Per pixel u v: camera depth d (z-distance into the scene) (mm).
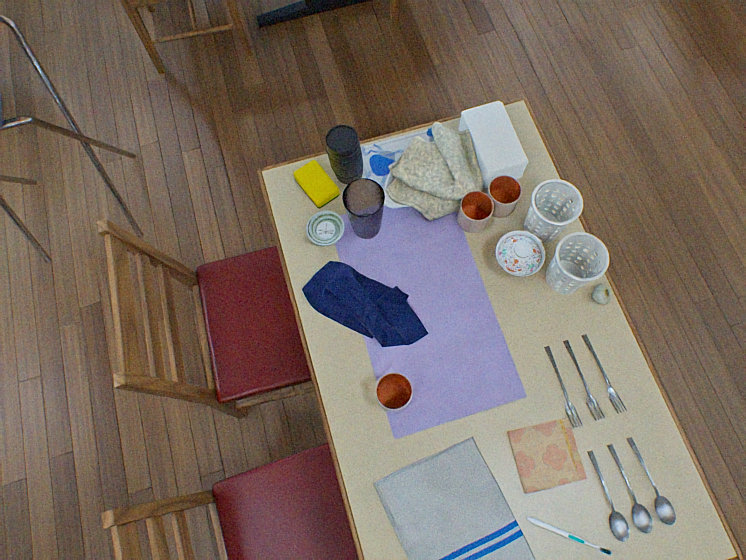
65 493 1899
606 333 1282
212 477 1908
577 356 1265
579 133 2342
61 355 2059
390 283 1329
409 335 1284
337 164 1316
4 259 2191
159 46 2529
